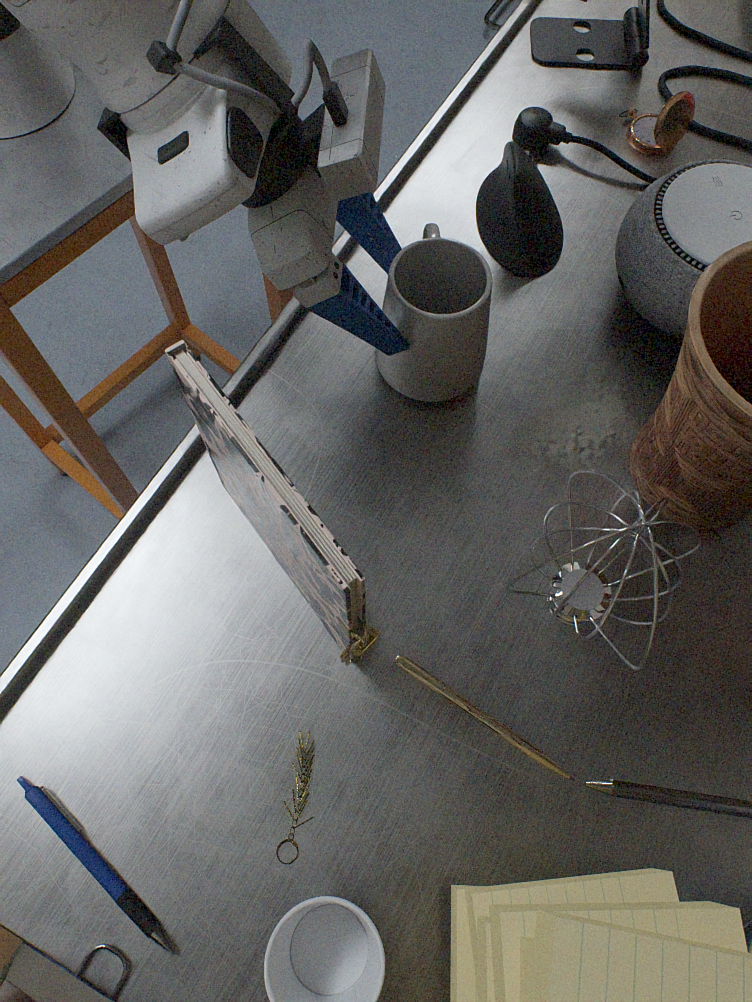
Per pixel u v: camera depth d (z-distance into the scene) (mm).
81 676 480
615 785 450
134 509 516
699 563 520
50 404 852
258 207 422
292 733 468
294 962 412
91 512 1518
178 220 356
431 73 2093
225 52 335
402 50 2131
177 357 387
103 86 351
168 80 340
